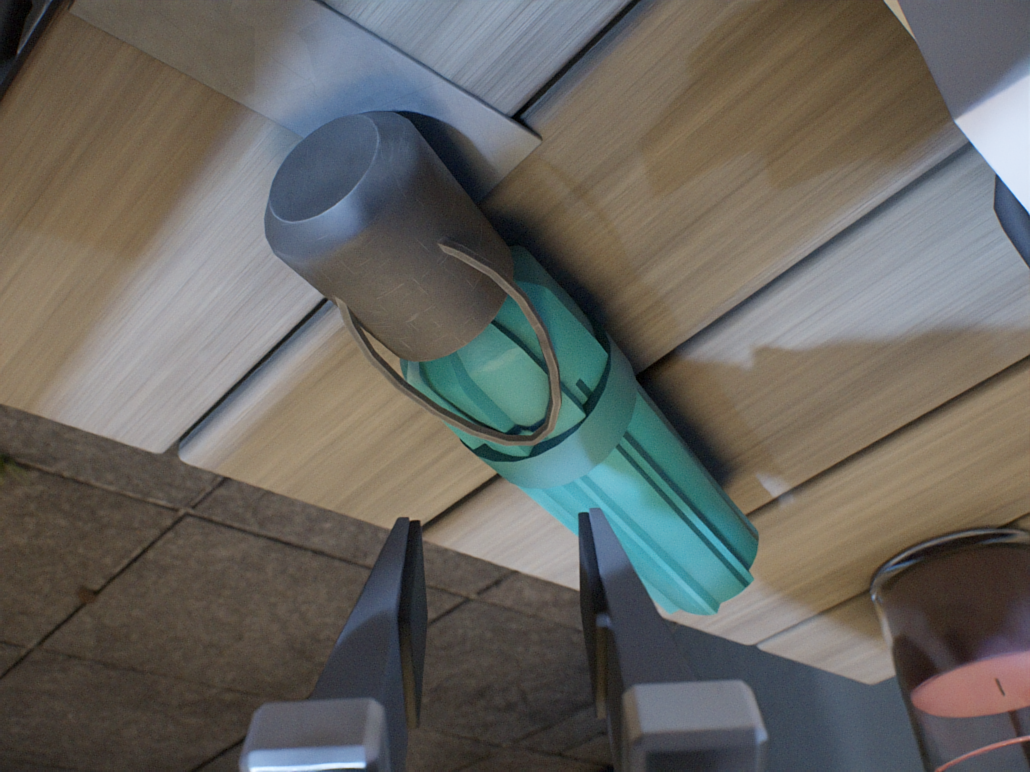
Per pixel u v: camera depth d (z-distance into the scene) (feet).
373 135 0.850
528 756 7.567
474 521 1.471
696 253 1.099
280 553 5.098
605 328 1.179
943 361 1.280
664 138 0.979
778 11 0.885
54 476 4.456
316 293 1.096
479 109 0.927
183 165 0.955
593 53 0.918
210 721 6.589
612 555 0.610
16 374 1.153
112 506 4.664
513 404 0.992
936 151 1.020
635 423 1.099
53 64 0.864
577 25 0.879
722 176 1.021
